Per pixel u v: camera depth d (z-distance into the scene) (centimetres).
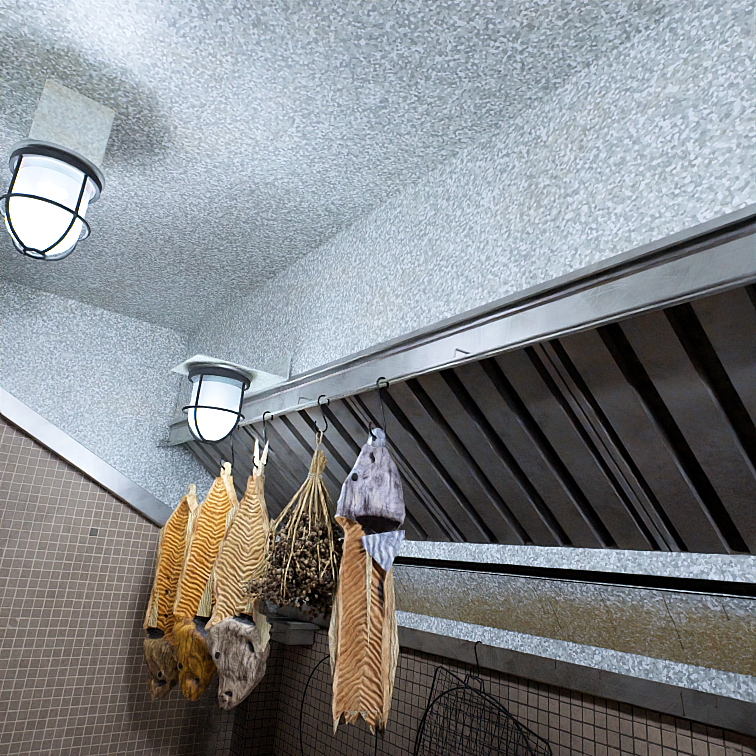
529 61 78.2
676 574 87.4
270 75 84.2
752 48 60.5
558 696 109.3
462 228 91.1
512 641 119.1
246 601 110.0
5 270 155.8
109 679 161.5
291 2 72.8
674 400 72.0
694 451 75.0
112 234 132.4
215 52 81.1
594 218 71.2
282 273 142.3
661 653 95.4
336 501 144.7
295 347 126.8
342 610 82.3
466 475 106.6
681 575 86.8
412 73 81.8
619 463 83.6
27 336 162.7
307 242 128.6
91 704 157.8
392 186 106.8
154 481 176.3
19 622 151.4
